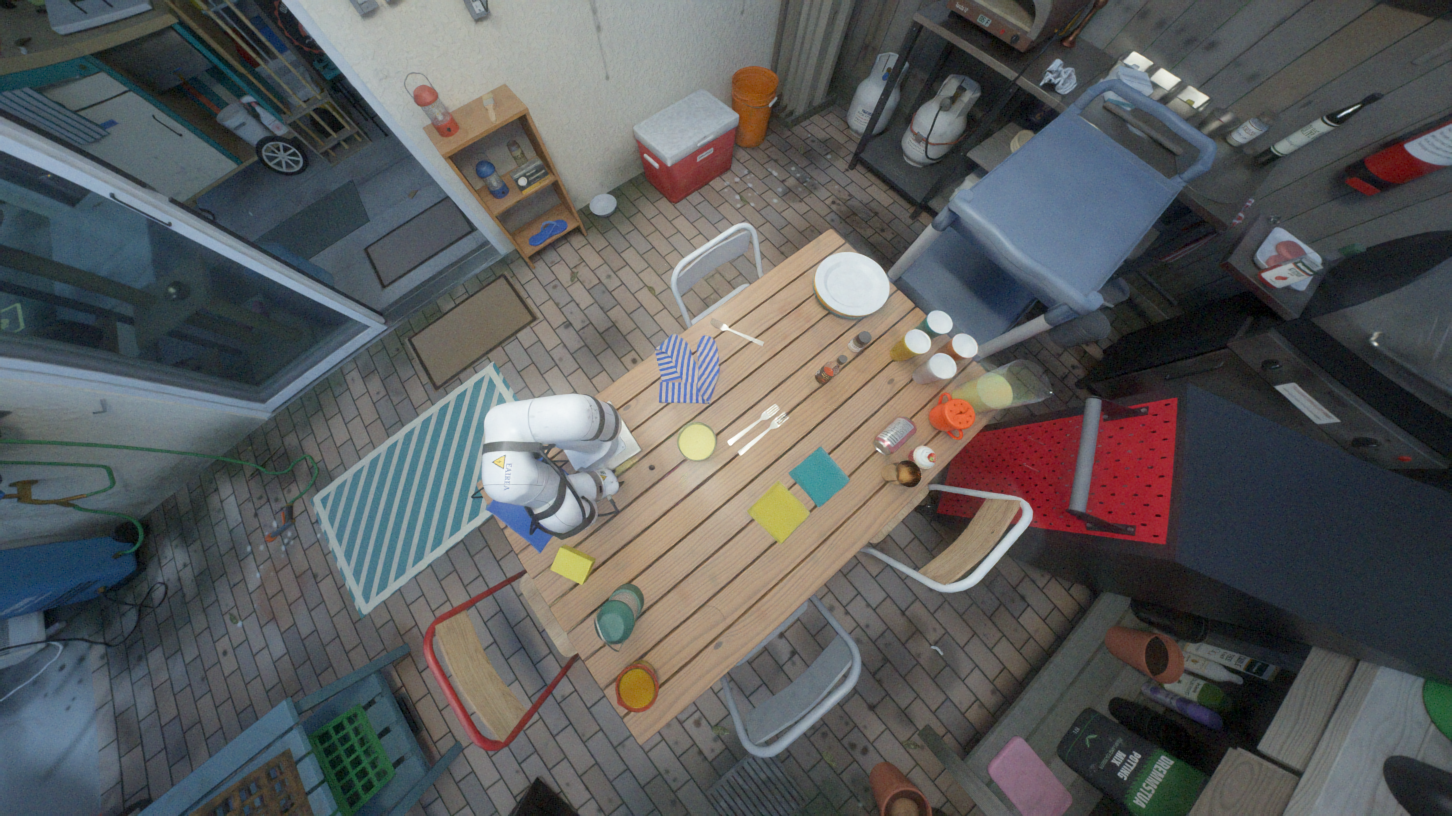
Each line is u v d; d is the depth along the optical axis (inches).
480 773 50.56
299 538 61.04
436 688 54.21
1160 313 69.13
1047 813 41.66
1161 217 59.44
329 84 88.80
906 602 58.53
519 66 52.36
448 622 32.42
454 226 82.34
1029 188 41.64
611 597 31.80
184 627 55.49
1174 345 53.58
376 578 59.08
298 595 57.98
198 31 58.46
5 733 50.51
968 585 30.55
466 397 69.38
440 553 60.57
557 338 73.41
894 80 65.34
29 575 46.86
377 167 89.43
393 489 63.88
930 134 72.12
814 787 50.47
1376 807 23.92
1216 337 47.37
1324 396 39.28
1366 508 25.37
